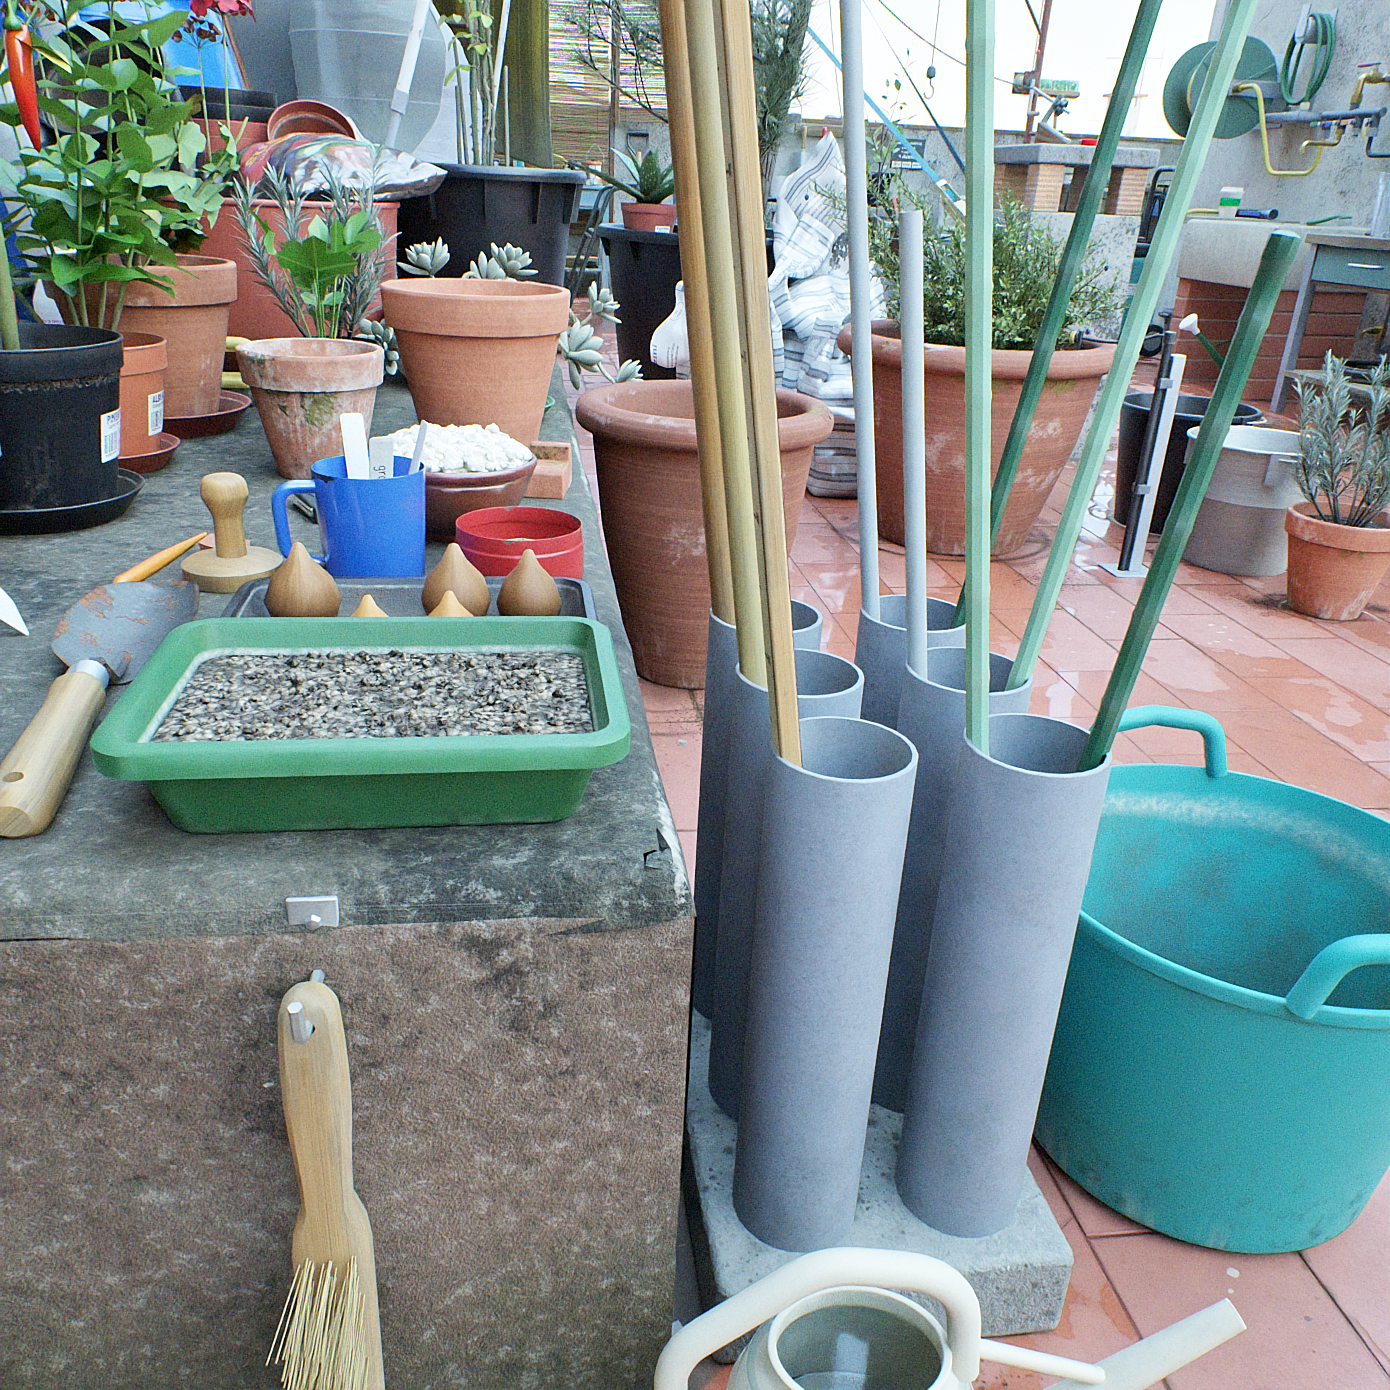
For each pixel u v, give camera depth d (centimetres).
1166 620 206.2
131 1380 61.7
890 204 235.9
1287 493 224.1
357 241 123.8
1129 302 550.3
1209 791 97.8
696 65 56.9
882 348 218.4
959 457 222.4
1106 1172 82.8
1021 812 61.5
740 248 50.3
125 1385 61.8
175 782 52.3
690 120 66.9
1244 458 223.0
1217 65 59.8
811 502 272.2
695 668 165.8
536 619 67.2
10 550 91.9
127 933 50.8
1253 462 222.4
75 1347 60.3
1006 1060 67.9
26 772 54.0
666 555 156.0
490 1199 60.0
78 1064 53.1
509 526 95.3
